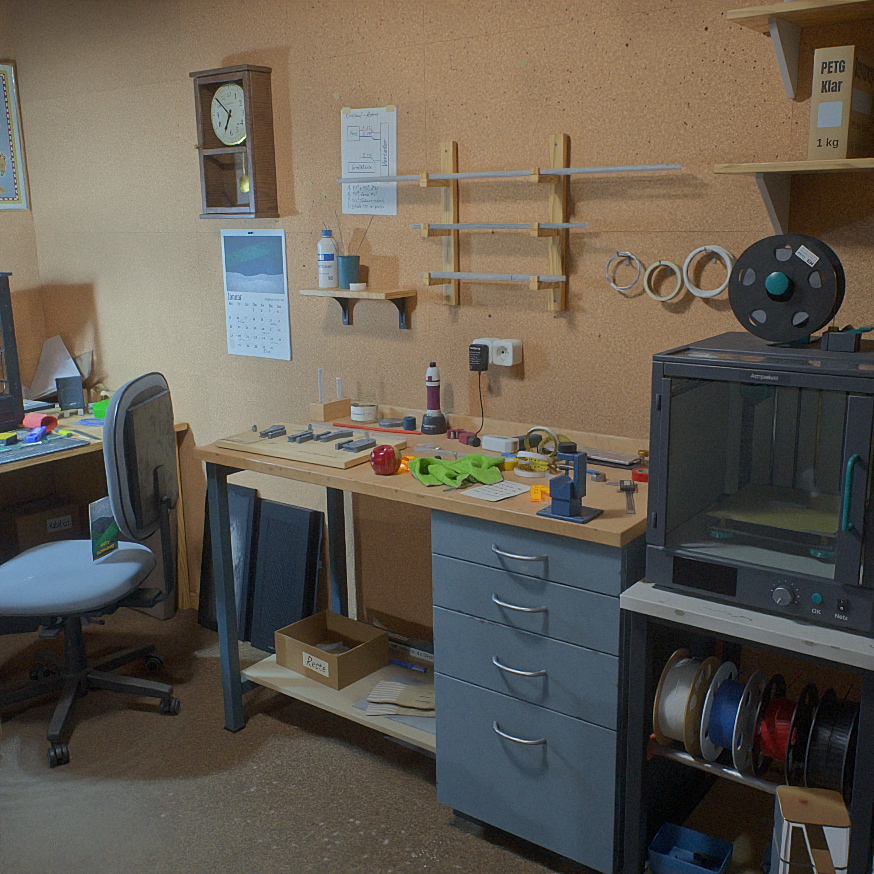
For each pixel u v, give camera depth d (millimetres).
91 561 2903
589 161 2389
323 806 2457
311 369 3105
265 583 3327
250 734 2803
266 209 3016
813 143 1858
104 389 3754
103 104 3473
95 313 3749
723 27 2135
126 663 3091
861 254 2056
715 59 2159
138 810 2454
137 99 3357
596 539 1911
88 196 3631
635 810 1969
